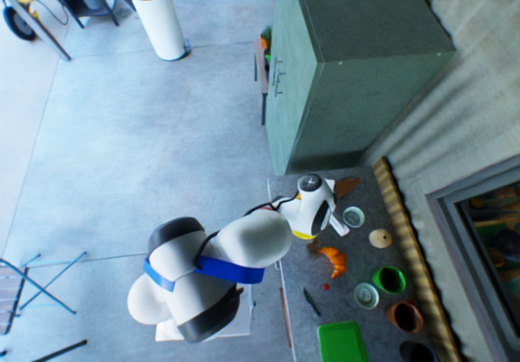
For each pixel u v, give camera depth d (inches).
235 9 118.48
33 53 106.50
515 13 21.26
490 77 24.11
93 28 113.01
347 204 42.88
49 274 70.18
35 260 71.74
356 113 36.20
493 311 27.76
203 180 82.01
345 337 31.67
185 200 79.17
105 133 89.64
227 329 36.75
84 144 87.75
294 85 37.54
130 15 116.74
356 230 41.03
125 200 79.19
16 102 95.57
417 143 35.58
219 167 83.97
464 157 27.54
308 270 38.50
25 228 75.55
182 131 89.96
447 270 31.73
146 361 61.86
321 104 33.11
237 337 63.93
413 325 33.46
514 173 24.04
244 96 96.61
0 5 119.99
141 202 78.91
